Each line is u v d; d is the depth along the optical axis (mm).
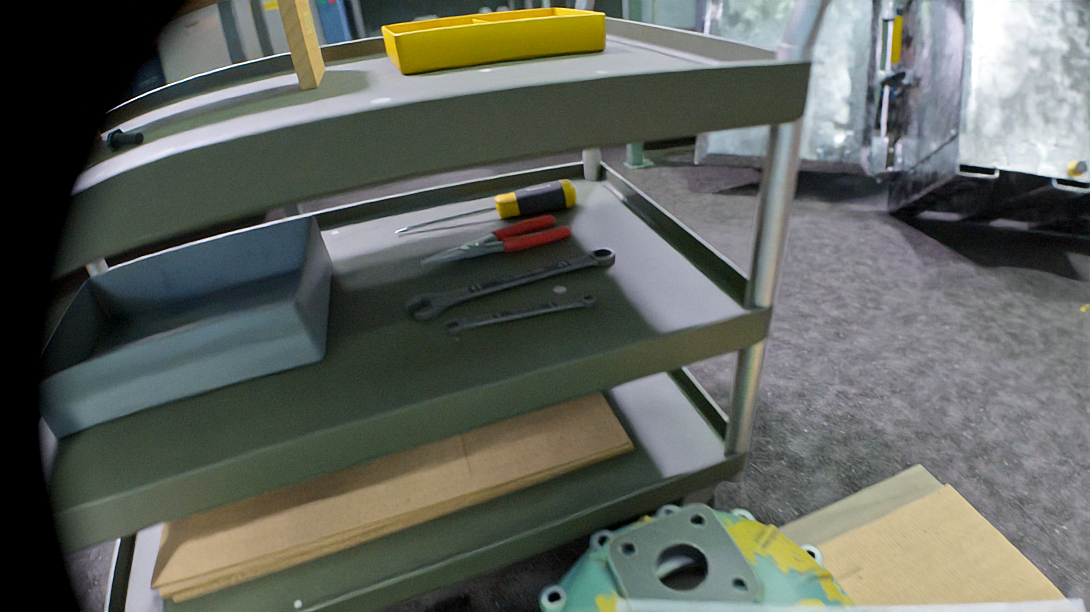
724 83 305
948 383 914
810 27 307
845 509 545
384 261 565
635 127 300
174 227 227
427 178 1774
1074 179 974
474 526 526
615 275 531
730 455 566
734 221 1446
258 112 361
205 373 390
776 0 1411
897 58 3880
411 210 675
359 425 344
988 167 1002
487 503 548
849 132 1430
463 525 527
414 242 600
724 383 921
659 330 456
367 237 616
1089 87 937
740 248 1320
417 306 489
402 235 616
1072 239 1398
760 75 310
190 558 461
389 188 1714
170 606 446
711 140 1501
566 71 407
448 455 566
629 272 536
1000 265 1260
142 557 485
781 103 328
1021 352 983
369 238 613
